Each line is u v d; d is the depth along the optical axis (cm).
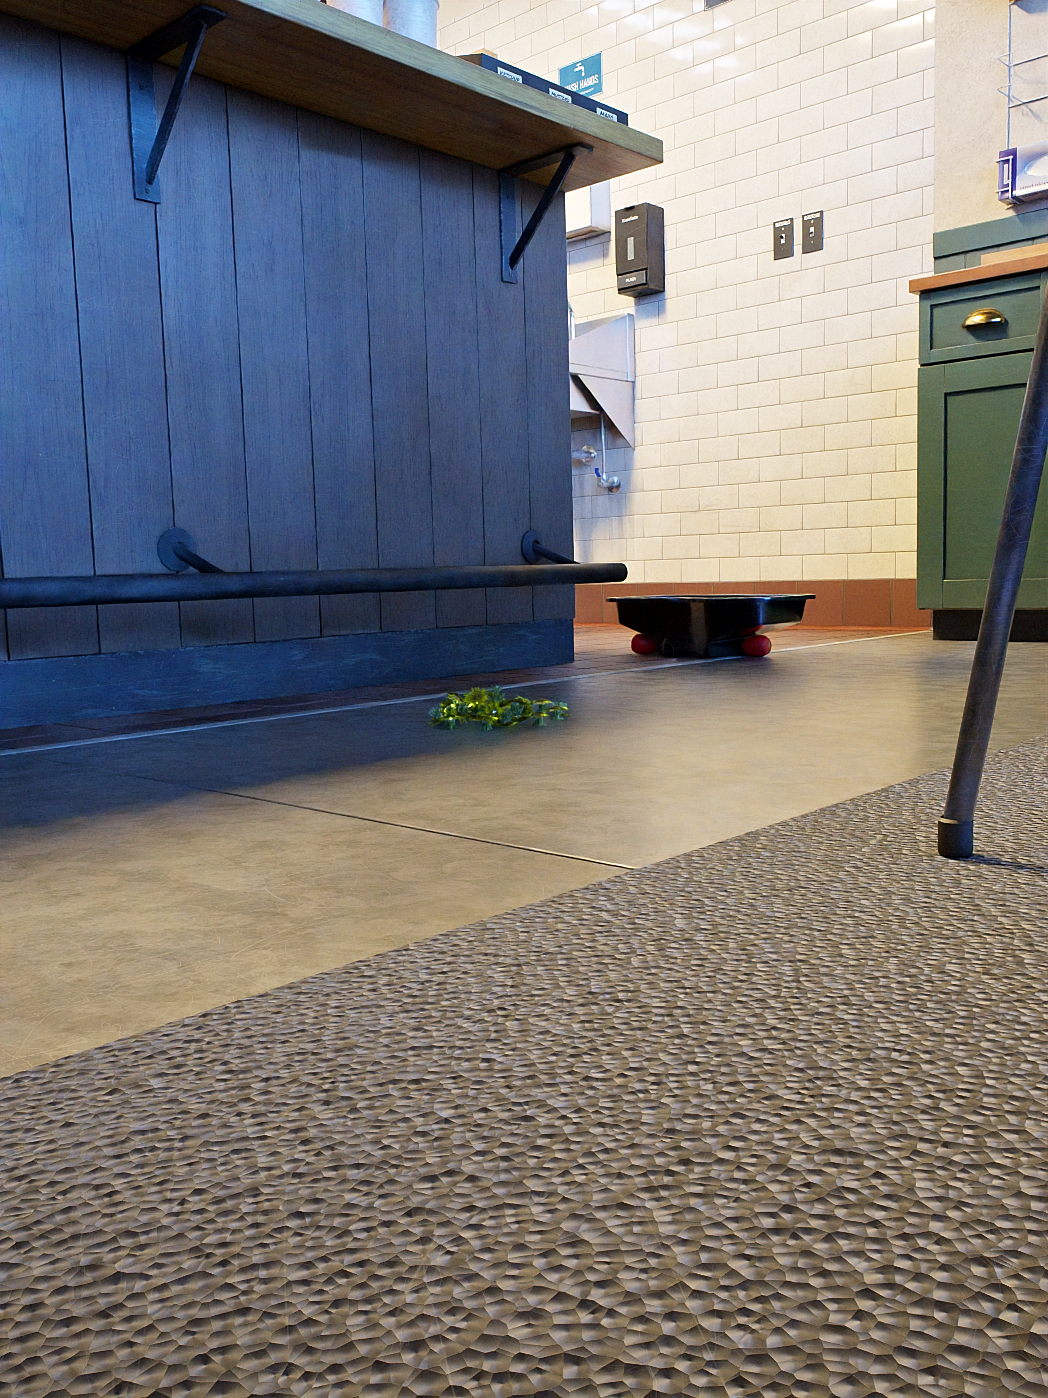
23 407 175.8
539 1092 46.1
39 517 178.4
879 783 114.2
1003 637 77.6
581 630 409.3
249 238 202.4
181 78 178.3
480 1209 37.8
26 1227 37.5
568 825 99.5
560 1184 39.2
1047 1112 43.3
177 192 192.2
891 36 340.8
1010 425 287.6
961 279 289.3
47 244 177.2
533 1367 30.3
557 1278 34.0
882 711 168.1
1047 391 74.8
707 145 384.7
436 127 220.2
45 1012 59.6
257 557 206.8
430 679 239.0
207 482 198.9
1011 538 76.6
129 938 71.6
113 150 183.9
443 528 238.5
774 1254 34.9
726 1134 42.3
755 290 378.0
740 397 385.4
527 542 255.4
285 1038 52.3
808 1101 44.7
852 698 184.9
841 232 356.7
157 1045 51.9
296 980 63.3
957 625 306.4
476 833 97.5
